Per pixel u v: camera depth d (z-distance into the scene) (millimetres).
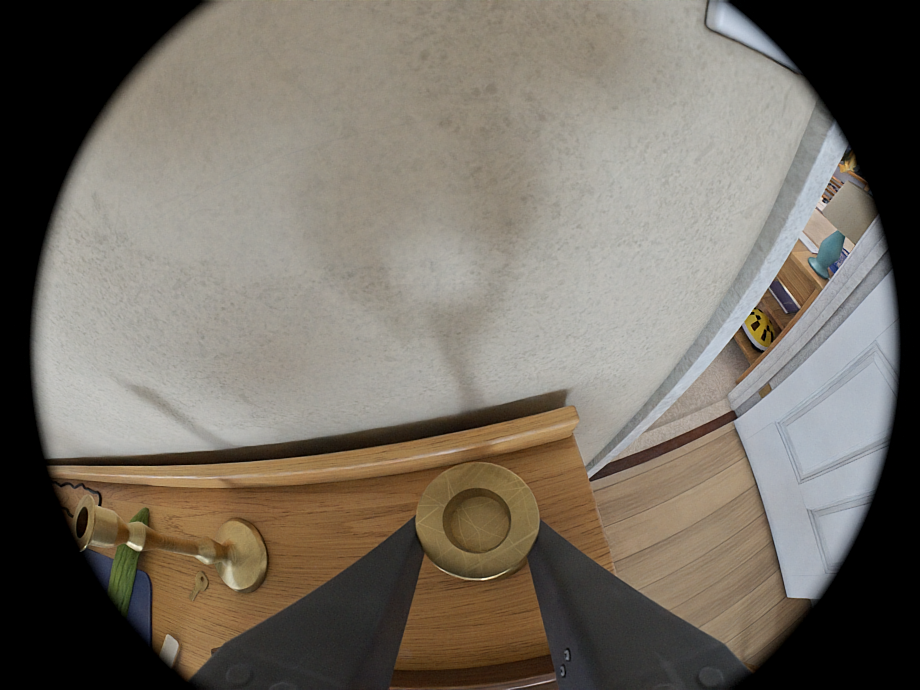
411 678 153
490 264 148
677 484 939
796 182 104
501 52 71
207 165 76
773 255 149
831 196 2515
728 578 664
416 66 71
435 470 288
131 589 168
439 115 88
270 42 51
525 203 123
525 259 149
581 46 68
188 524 248
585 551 227
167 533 236
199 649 152
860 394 392
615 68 75
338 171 96
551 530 93
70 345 103
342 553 242
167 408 190
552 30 64
